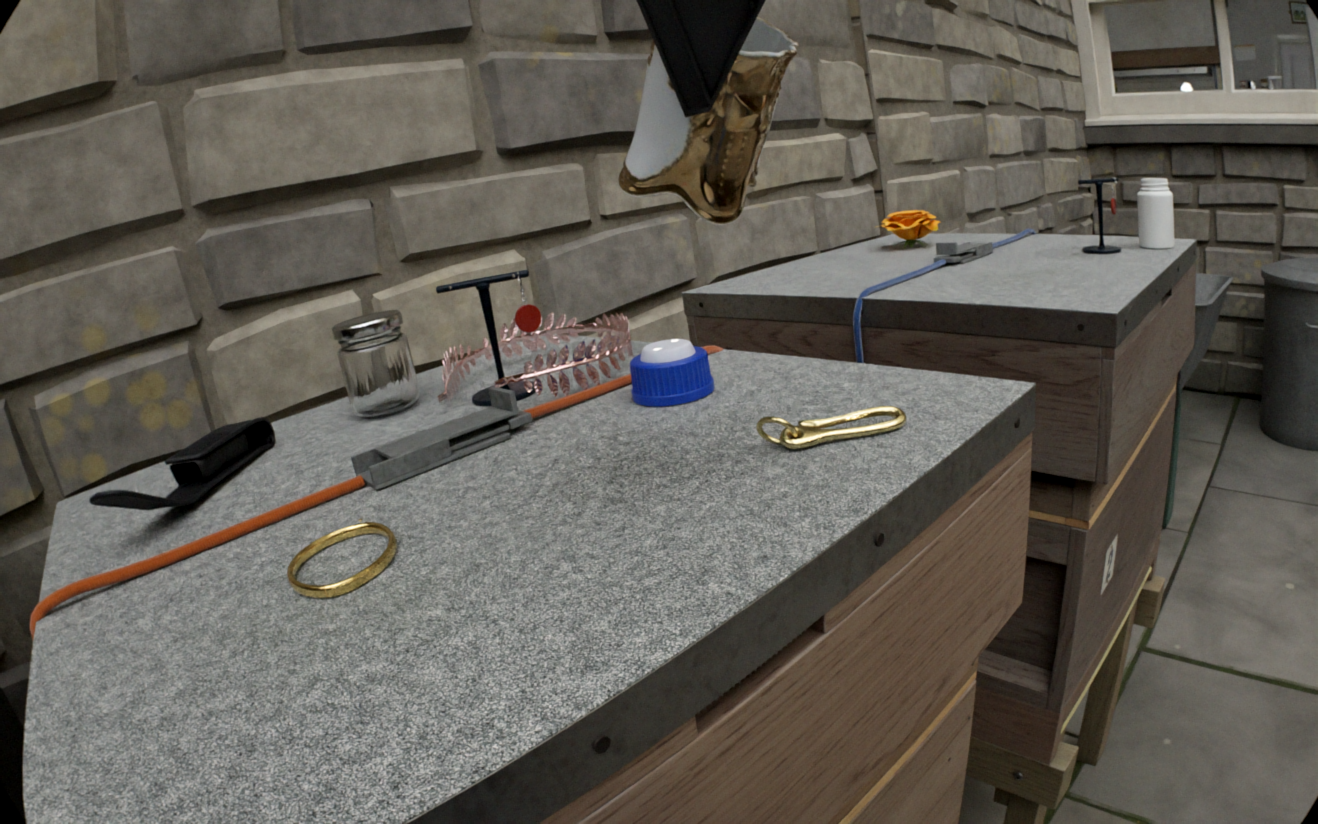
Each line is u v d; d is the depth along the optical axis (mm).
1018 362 593
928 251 942
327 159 787
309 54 762
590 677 212
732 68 256
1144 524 826
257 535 350
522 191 975
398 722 199
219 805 164
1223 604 1321
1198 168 2214
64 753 181
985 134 1877
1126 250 782
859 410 396
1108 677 986
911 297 666
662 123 281
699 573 261
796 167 1356
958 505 341
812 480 321
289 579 286
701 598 245
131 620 271
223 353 747
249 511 386
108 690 219
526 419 450
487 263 959
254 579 301
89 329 633
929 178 1656
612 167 1076
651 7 236
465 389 581
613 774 208
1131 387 581
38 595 618
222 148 699
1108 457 552
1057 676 665
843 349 733
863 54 1454
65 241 600
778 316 782
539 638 235
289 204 783
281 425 569
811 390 443
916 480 305
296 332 797
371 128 818
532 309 529
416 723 198
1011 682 712
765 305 790
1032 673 706
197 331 732
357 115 804
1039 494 633
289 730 198
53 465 617
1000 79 1906
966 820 1013
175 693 217
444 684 216
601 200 1077
